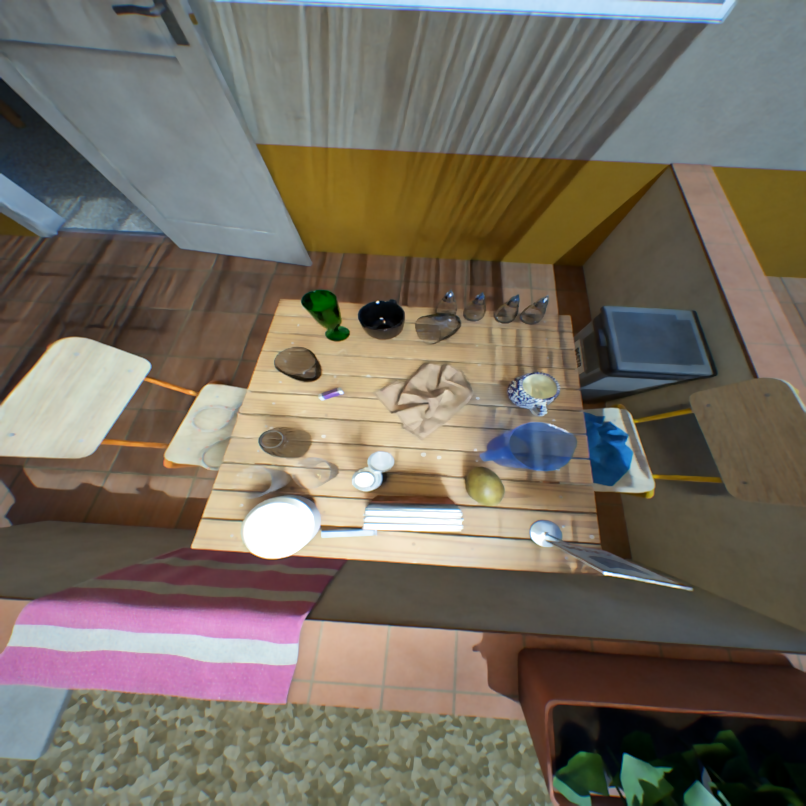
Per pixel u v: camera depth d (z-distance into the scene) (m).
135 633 0.542
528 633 0.565
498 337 0.703
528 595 0.748
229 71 0.971
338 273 1.719
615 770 0.396
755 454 0.623
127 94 0.981
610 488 0.827
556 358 0.682
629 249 1.359
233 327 1.558
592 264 1.656
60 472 1.254
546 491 0.565
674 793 0.332
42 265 1.713
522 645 0.552
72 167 2.074
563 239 1.574
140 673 0.524
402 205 1.430
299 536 0.464
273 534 0.464
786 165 1.147
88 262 1.725
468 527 0.538
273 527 0.468
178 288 1.657
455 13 0.817
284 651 0.537
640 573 0.330
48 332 1.531
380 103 1.031
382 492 0.560
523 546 0.527
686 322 0.957
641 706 0.411
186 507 1.204
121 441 0.748
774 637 0.615
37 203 1.718
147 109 1.017
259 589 0.670
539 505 0.554
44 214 1.754
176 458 0.845
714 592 0.840
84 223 1.852
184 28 0.787
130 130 1.102
